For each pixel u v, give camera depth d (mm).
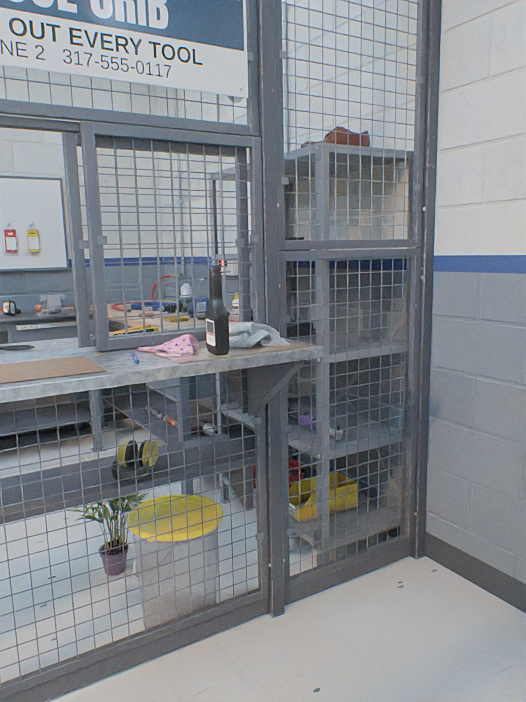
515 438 1965
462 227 2055
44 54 1387
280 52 1733
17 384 1198
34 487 1713
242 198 1765
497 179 1915
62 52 1407
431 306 2206
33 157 3876
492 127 1909
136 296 4382
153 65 1526
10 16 1339
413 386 2235
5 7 1331
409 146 2223
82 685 1697
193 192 3879
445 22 2021
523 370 1910
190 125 1620
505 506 2029
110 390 4379
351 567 2209
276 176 1773
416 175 2098
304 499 2589
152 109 4247
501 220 1919
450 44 2013
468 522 2184
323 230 1920
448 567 2290
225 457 1927
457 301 2109
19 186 3834
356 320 2600
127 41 1483
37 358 1494
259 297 1806
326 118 2624
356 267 2560
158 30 1520
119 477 1733
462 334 2106
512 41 1816
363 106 2413
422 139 2081
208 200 3705
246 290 1818
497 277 1955
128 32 1481
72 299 4139
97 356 1504
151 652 1802
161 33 1525
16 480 1769
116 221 4224
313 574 2100
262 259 1792
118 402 4175
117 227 4234
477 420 2091
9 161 3804
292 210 2911
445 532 2283
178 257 4209
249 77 1695
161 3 1514
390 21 2235
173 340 1525
